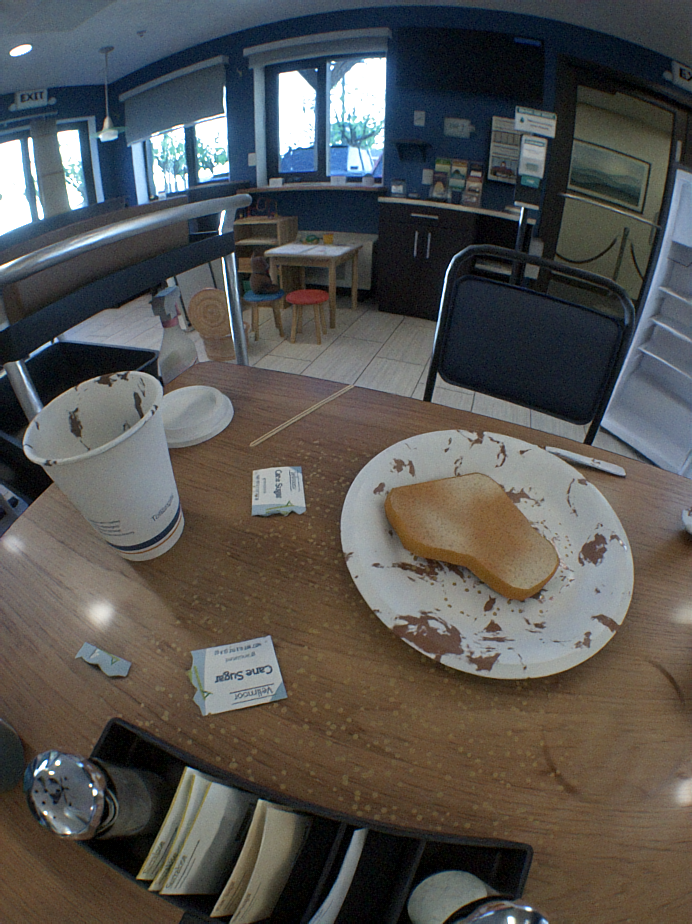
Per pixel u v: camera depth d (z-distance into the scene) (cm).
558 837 11.6
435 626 19.9
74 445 22.3
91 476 17.6
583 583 22.8
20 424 78.6
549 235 211.6
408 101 173.9
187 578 23.8
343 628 21.7
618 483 30.7
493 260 234.0
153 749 15.3
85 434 23.0
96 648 19.3
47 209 213.6
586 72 115.1
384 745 16.6
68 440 21.8
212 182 264.0
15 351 29.5
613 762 14.2
